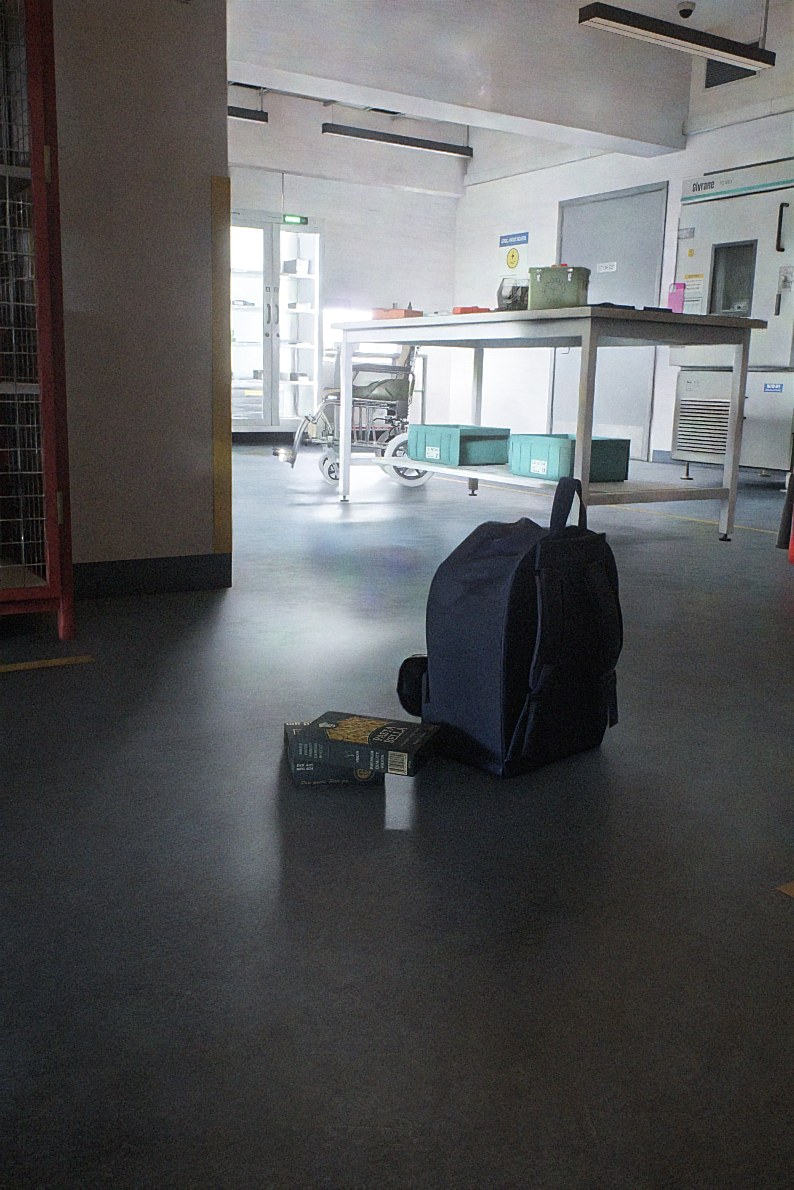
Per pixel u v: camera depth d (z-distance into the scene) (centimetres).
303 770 154.1
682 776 162.5
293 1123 84.7
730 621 271.4
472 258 1008.8
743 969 108.9
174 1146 81.8
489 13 670.6
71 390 264.4
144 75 259.9
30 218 255.1
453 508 495.6
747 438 630.1
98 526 274.4
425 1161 81.0
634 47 737.5
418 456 497.8
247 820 142.1
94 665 214.9
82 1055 92.4
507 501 530.8
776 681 216.7
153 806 145.9
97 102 255.2
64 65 249.7
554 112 711.4
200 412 283.6
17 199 265.4
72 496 269.4
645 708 196.2
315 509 477.9
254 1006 100.3
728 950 112.5
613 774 162.5
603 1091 89.5
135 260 266.9
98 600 276.0
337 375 914.4
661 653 236.9
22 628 244.0
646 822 145.0
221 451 288.3
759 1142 84.0
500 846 136.3
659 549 388.0
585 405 361.5
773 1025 99.5
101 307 264.6
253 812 144.8
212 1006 100.1
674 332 378.2
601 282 865.8
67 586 232.6
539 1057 93.8
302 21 605.9
